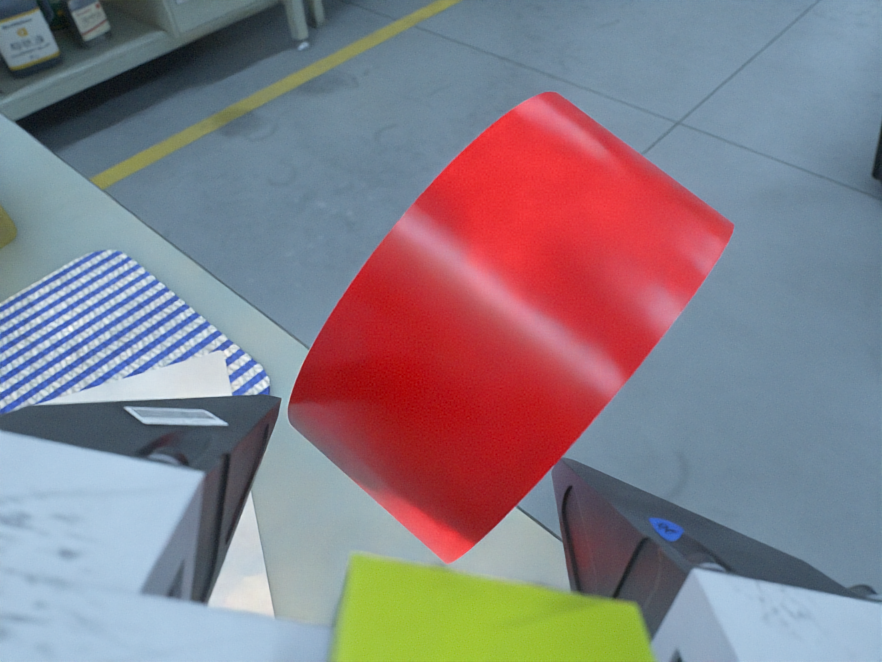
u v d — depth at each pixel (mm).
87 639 55
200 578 93
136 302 410
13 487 69
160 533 69
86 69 1909
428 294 118
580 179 124
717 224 133
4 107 1795
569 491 141
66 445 78
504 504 121
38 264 444
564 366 114
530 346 114
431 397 120
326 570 297
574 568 128
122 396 361
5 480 70
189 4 1989
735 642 76
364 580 56
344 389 128
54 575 61
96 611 58
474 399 117
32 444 76
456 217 118
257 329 396
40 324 401
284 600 289
